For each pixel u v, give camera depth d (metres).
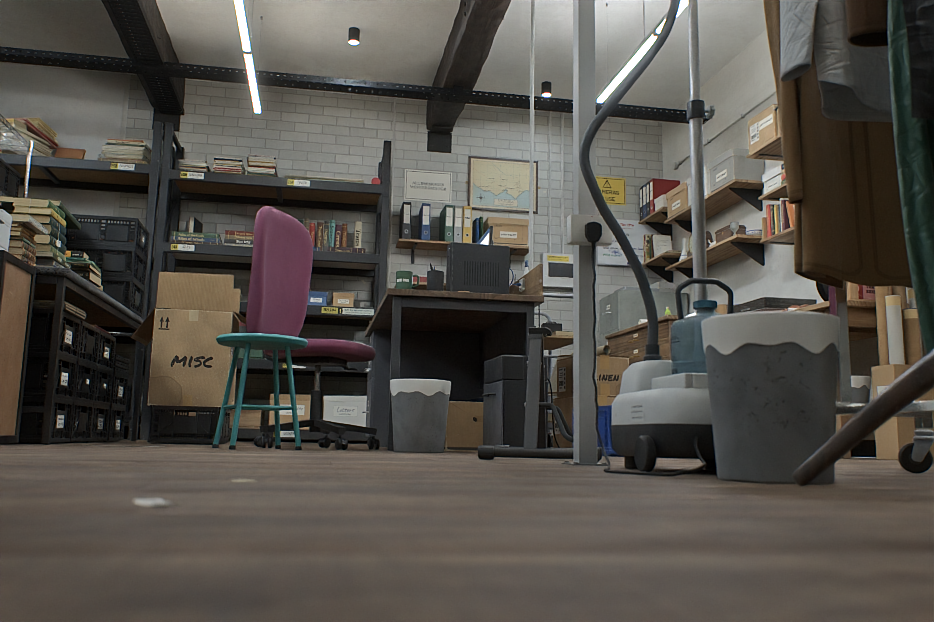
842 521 0.700
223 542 0.483
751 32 6.071
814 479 1.351
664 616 0.304
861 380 4.261
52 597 0.315
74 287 3.702
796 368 1.360
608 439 3.419
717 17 5.867
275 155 7.122
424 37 6.250
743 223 6.203
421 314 4.415
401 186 7.276
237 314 4.607
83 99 6.911
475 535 0.544
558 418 2.517
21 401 3.383
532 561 0.433
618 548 0.493
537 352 2.654
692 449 1.663
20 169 6.450
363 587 0.349
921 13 1.439
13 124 6.231
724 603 0.331
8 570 0.373
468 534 0.549
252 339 3.299
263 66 6.801
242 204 7.008
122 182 6.732
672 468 2.021
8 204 4.237
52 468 1.353
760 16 5.841
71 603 0.305
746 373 1.386
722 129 6.563
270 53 6.566
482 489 1.031
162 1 5.807
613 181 7.632
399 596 0.331
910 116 1.511
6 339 3.209
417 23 6.041
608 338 6.587
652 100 7.317
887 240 1.923
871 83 1.802
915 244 1.484
